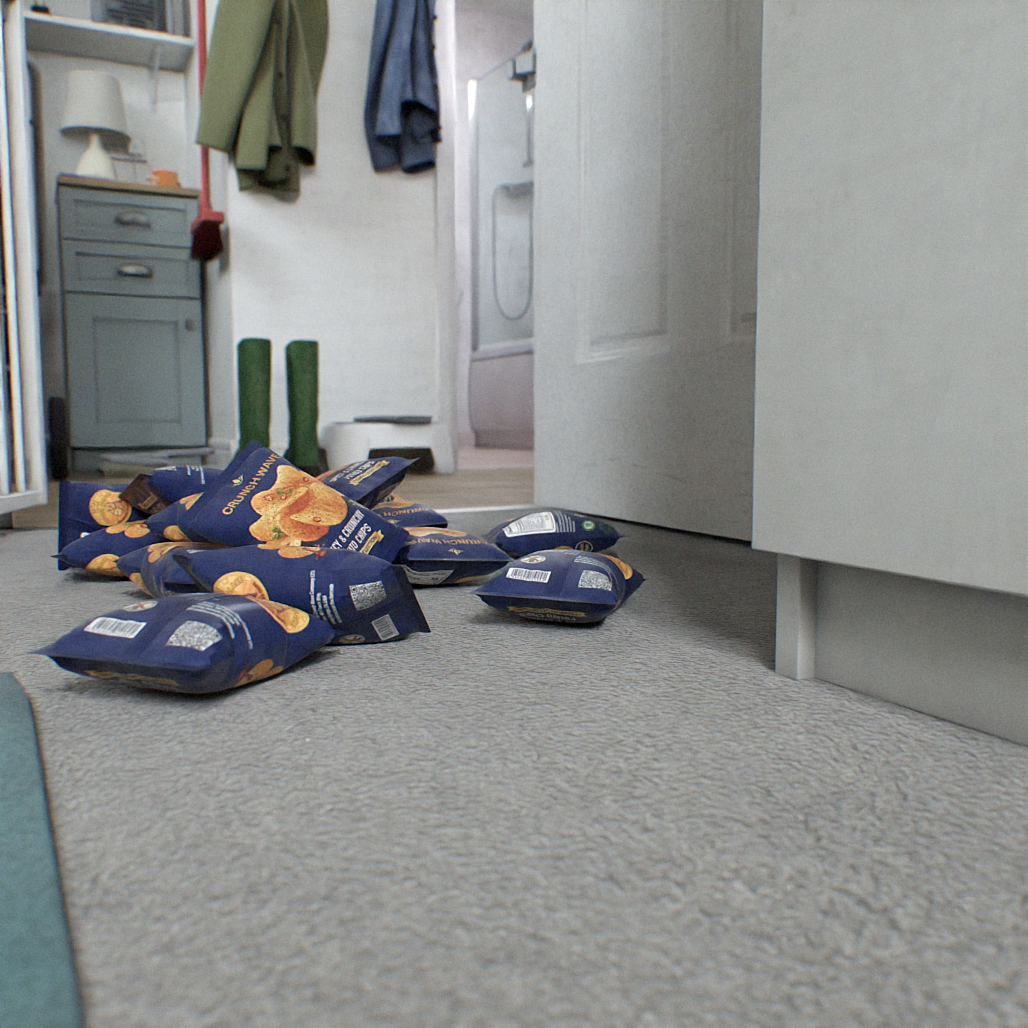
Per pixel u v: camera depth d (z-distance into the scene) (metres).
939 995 0.239
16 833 0.310
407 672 0.549
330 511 0.702
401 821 0.344
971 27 0.392
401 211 2.821
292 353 2.432
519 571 0.653
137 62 3.084
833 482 0.471
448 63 2.833
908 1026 0.226
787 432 0.498
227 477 0.713
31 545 1.129
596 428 1.395
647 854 0.317
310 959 0.255
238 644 0.482
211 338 2.941
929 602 0.462
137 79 3.117
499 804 0.359
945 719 0.457
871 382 0.447
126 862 0.312
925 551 0.424
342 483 0.816
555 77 1.464
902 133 0.425
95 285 2.818
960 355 0.404
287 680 0.533
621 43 1.296
